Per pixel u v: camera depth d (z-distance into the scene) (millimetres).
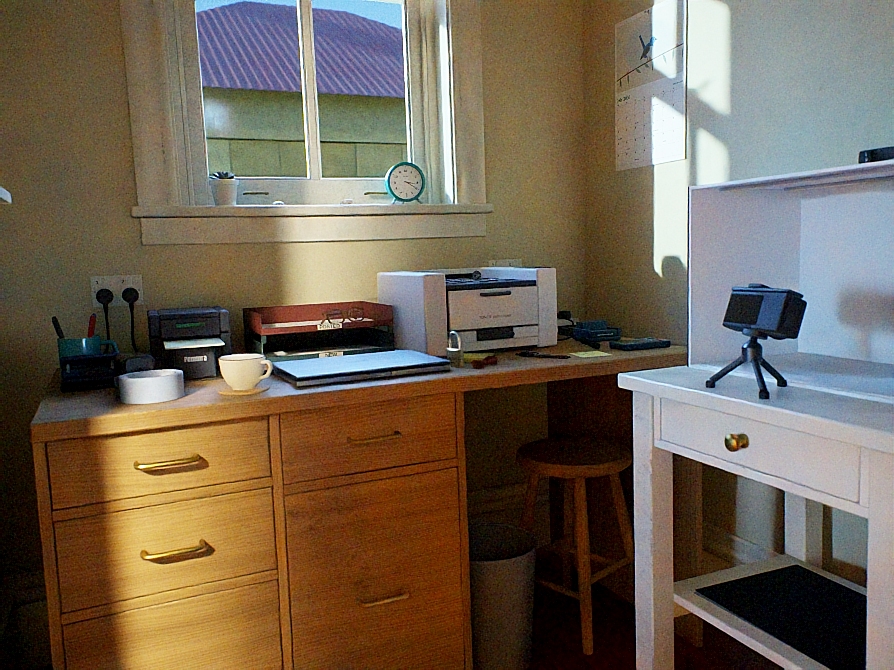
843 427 1044
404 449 1515
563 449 2015
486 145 2294
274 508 1420
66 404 1385
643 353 1757
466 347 1805
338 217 2115
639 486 1497
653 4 2089
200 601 1379
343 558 1483
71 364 1550
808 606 1443
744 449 1249
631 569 2016
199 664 1389
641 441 1480
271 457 1408
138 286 1928
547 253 2416
